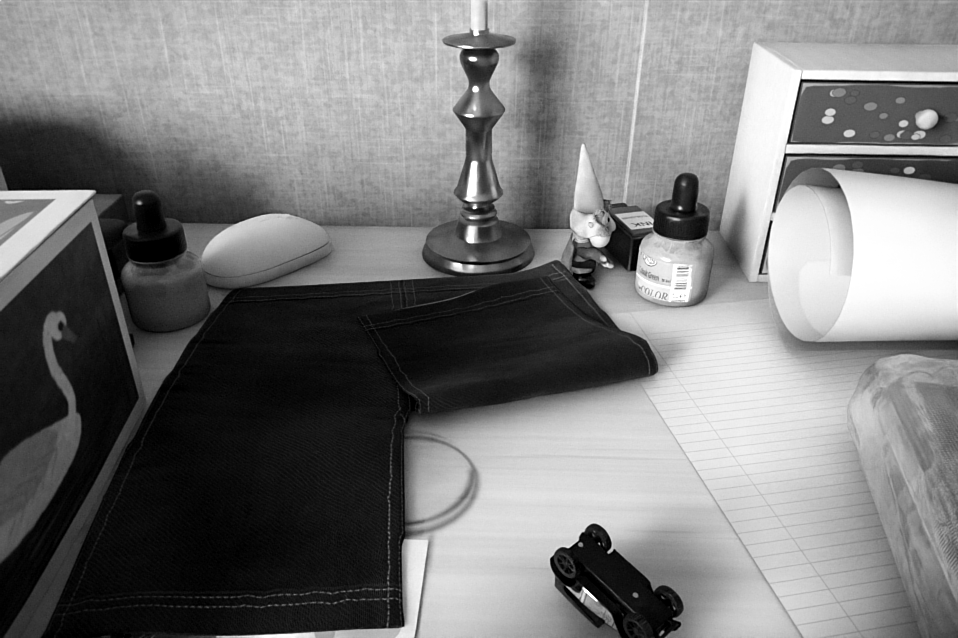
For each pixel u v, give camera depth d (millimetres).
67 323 340
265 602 312
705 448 400
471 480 379
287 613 307
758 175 546
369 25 580
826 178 474
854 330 433
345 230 639
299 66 596
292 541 340
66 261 340
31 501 308
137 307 489
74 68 601
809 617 310
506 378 426
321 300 529
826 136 506
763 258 553
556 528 352
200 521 350
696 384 450
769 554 339
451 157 631
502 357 455
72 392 343
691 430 413
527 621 309
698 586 325
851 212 411
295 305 523
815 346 482
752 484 377
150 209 472
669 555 339
